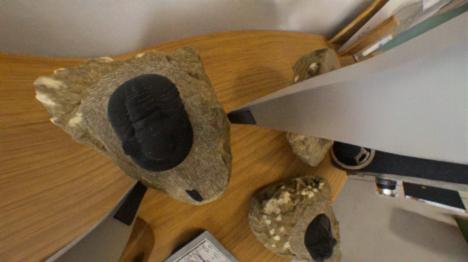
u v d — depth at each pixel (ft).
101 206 0.203
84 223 0.190
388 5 0.544
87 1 0.171
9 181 0.167
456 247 1.824
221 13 0.304
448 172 0.245
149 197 0.252
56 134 0.186
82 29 0.189
